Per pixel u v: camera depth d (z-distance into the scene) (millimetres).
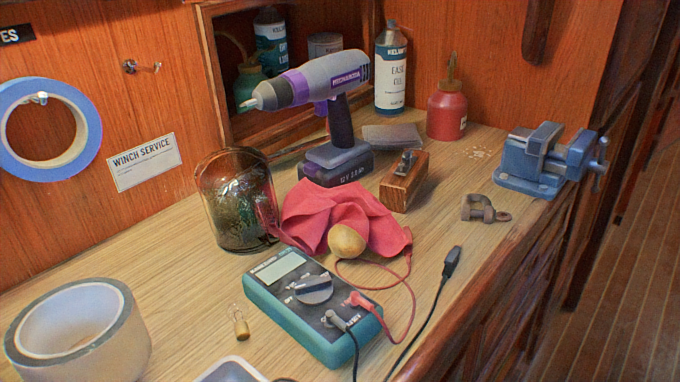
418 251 564
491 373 716
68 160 497
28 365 358
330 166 664
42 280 541
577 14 706
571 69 747
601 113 779
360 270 538
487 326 539
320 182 666
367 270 537
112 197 595
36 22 467
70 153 509
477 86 867
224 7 621
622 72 823
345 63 619
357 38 980
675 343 1445
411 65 941
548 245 772
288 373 420
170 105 619
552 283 994
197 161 685
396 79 889
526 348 1023
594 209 1253
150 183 633
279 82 563
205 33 611
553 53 754
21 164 463
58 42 489
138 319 419
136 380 419
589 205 1108
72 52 503
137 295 514
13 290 528
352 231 534
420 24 887
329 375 416
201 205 672
